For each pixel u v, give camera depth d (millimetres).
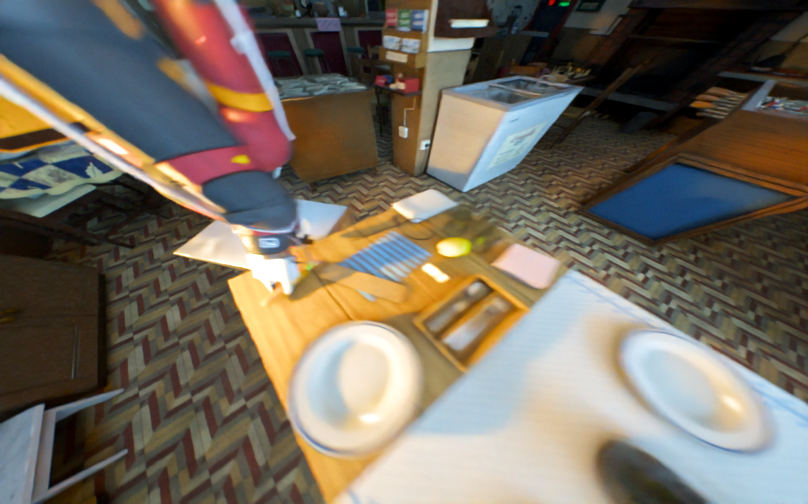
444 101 1243
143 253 1286
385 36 1050
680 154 1069
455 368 351
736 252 1395
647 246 1415
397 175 1941
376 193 1748
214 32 212
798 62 2054
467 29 882
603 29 2617
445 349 367
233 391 841
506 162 1701
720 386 334
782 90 1260
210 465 706
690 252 1387
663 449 290
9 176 762
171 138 141
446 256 509
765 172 946
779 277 1268
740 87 2358
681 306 1128
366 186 1813
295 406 281
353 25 2894
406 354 327
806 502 261
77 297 951
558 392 330
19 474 543
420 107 1259
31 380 677
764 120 861
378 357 334
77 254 1270
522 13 3207
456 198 1725
